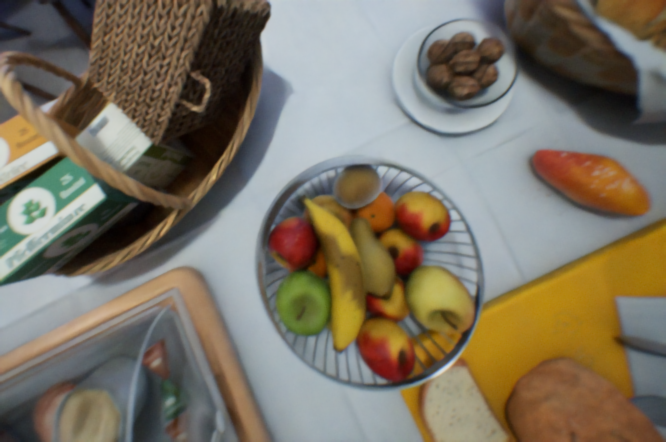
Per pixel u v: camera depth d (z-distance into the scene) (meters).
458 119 0.397
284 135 0.436
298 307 0.298
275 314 0.399
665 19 0.305
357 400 0.373
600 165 0.339
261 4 0.270
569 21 0.301
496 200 0.391
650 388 0.324
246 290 0.408
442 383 0.341
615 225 0.373
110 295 0.427
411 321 0.380
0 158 0.291
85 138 0.318
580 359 0.338
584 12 0.304
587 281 0.349
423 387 0.343
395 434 0.363
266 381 0.387
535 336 0.346
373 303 0.334
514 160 0.397
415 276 0.315
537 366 0.340
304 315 0.296
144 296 0.373
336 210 0.342
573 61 0.354
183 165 0.422
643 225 0.370
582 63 0.346
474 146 0.405
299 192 0.421
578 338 0.341
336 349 0.280
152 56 0.265
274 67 0.455
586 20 0.297
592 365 0.336
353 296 0.281
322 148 0.427
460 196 0.397
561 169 0.354
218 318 0.386
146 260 0.429
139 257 0.430
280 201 0.332
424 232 0.314
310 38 0.456
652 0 0.300
